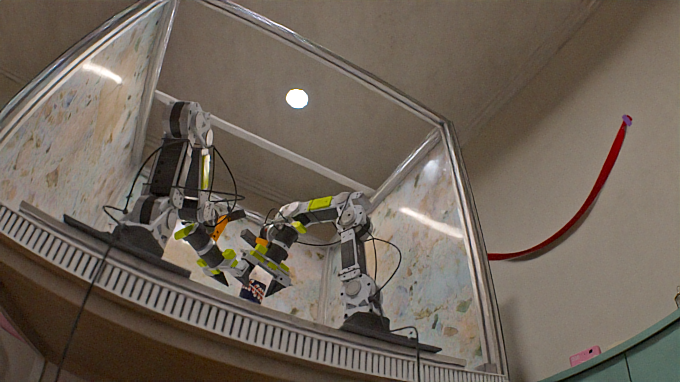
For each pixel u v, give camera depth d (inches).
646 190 42.11
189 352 18.18
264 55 81.33
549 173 62.70
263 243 45.18
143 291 17.28
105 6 70.49
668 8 42.18
